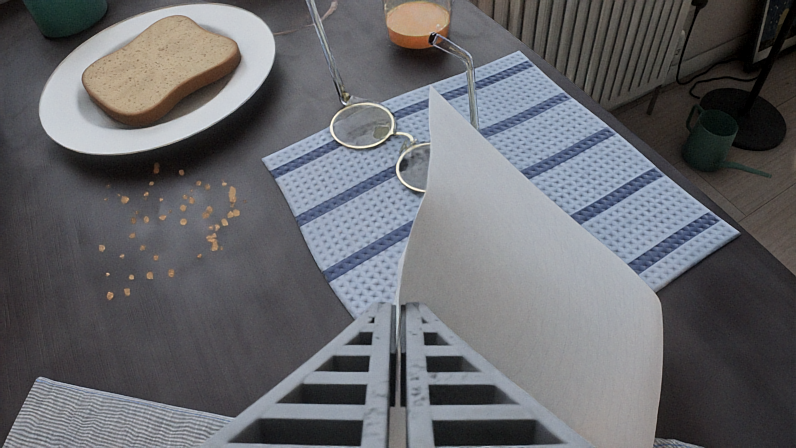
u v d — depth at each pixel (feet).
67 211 1.307
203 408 0.994
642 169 1.285
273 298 1.130
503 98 1.462
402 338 0.347
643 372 0.789
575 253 0.808
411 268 0.436
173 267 1.189
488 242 0.522
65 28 1.765
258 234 1.232
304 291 1.136
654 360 0.839
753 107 4.893
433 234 0.446
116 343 1.082
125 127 1.457
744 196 4.349
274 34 1.708
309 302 1.120
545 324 0.582
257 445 0.233
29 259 1.223
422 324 0.363
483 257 0.505
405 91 1.504
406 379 0.315
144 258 1.208
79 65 1.585
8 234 1.273
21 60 1.742
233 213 1.271
